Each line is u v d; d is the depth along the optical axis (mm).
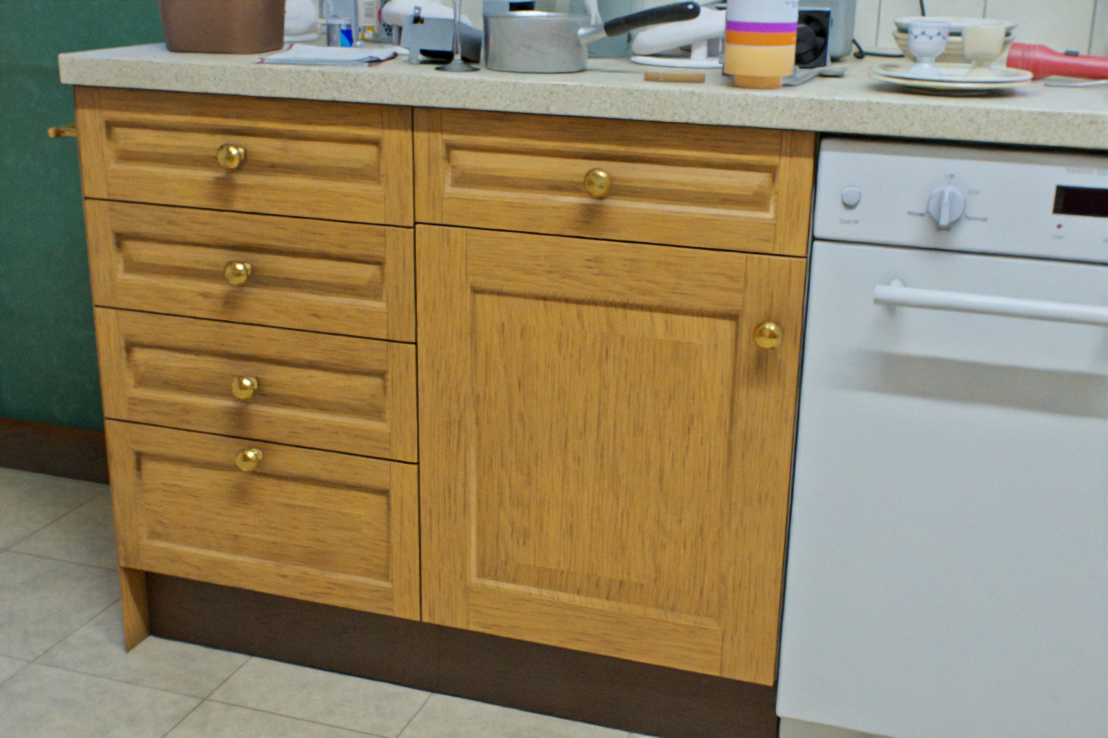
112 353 1922
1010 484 1564
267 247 1791
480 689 1966
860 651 1687
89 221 1867
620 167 1608
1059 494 1549
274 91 1695
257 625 2063
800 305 1582
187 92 1759
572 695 1918
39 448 2879
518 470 1770
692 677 1847
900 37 1757
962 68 1629
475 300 1723
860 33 2017
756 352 1616
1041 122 1420
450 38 1719
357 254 1750
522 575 1821
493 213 1671
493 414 1759
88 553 2414
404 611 1894
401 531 1855
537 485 1767
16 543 2447
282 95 1693
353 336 1794
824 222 1538
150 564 2016
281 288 1810
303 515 1901
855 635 1683
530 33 1644
